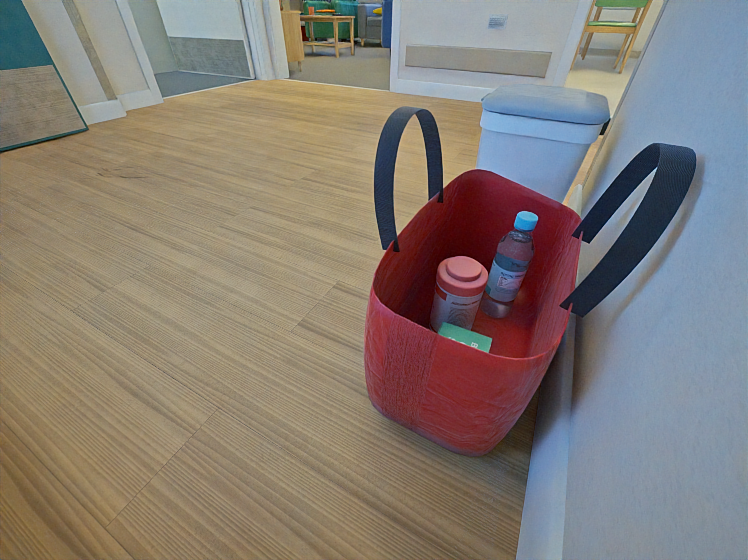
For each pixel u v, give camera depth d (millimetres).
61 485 423
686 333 238
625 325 347
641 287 340
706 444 184
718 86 319
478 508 410
